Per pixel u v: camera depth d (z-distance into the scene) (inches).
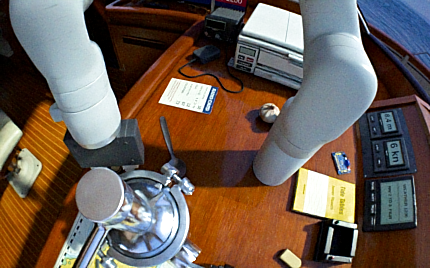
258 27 20.88
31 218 37.53
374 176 15.86
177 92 21.66
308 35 8.38
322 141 9.81
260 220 14.58
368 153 17.88
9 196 38.86
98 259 11.19
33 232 35.33
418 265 7.13
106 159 10.51
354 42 6.83
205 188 15.87
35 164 46.30
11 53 61.06
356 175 17.25
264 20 22.35
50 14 3.45
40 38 3.85
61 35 4.23
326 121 8.46
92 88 6.65
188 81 22.79
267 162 14.11
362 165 17.66
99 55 6.57
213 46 25.77
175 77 23.12
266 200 15.58
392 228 11.09
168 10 32.41
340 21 6.96
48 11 3.34
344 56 6.17
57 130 56.10
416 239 8.85
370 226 12.75
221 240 13.51
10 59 61.13
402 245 9.61
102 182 5.26
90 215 4.63
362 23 29.19
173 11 32.15
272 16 23.56
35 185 43.71
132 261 7.37
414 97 16.35
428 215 9.15
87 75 6.16
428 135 12.89
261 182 16.50
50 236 11.37
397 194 12.58
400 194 12.34
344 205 14.87
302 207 14.80
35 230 35.89
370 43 30.66
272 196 15.81
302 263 12.44
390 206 12.46
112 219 4.84
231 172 16.86
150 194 9.36
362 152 18.49
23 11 2.85
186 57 25.58
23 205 38.93
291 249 13.18
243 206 15.20
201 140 18.46
